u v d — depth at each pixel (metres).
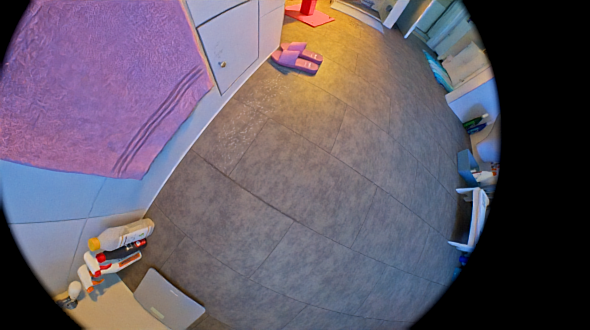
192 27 0.238
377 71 0.627
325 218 0.393
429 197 0.323
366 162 0.447
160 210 0.437
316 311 0.239
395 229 0.319
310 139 0.502
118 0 0.085
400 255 0.261
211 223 0.417
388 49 0.736
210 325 0.235
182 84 0.298
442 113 0.477
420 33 1.081
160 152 0.348
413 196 0.351
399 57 0.702
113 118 0.181
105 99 0.153
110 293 0.199
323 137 0.501
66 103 0.094
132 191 0.328
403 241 0.285
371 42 0.760
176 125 0.356
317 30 0.792
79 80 0.100
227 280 0.331
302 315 0.239
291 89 0.591
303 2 0.796
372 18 0.983
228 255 0.371
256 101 0.578
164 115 0.298
